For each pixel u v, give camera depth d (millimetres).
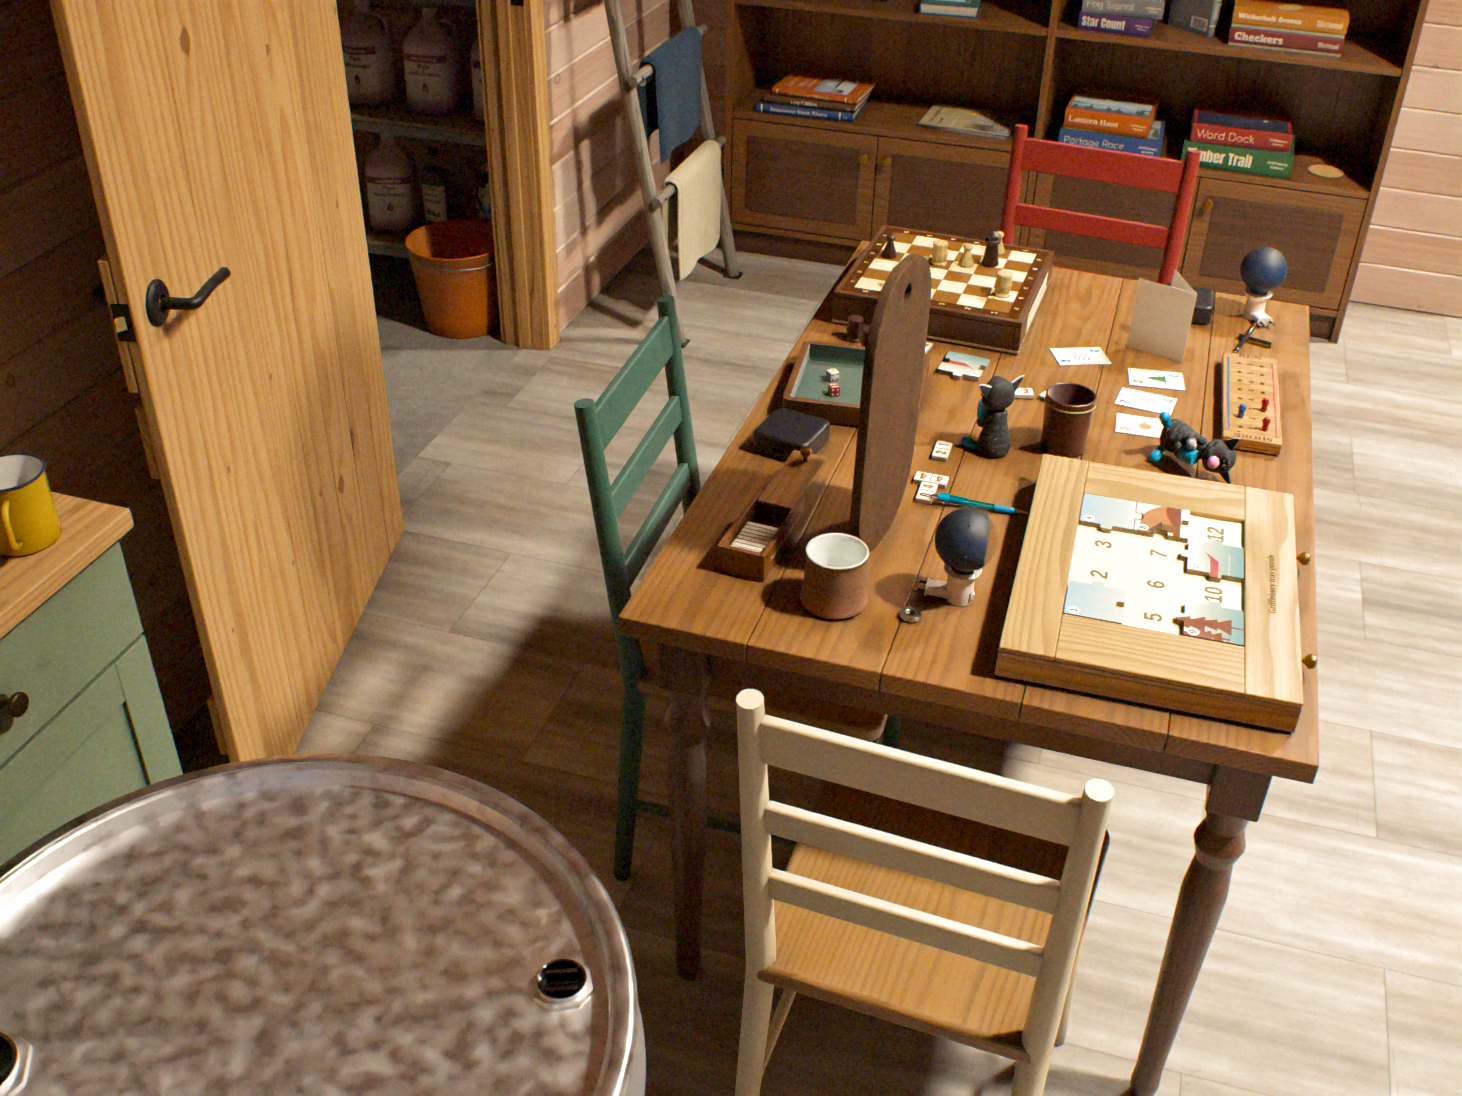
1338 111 4122
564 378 3903
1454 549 3301
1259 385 2315
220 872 1316
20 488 1628
